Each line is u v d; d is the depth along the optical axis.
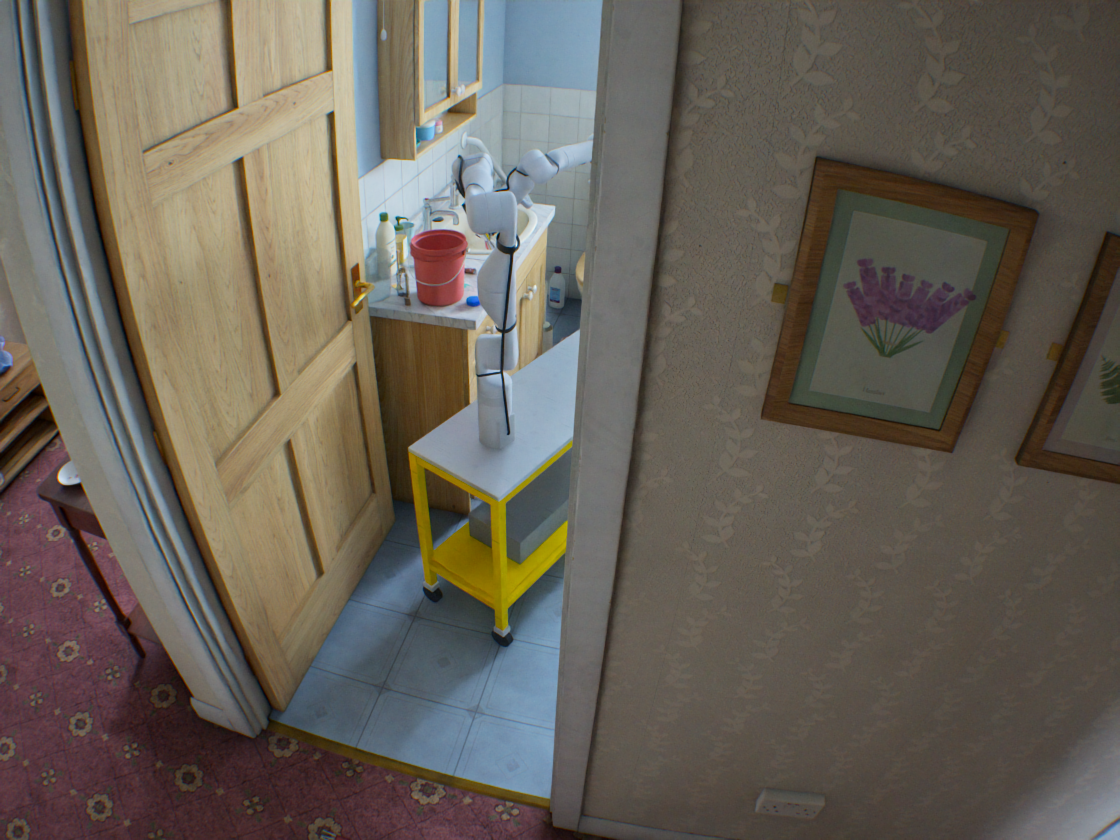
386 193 2.508
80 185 1.022
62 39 0.866
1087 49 0.578
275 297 1.673
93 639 2.129
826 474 0.976
